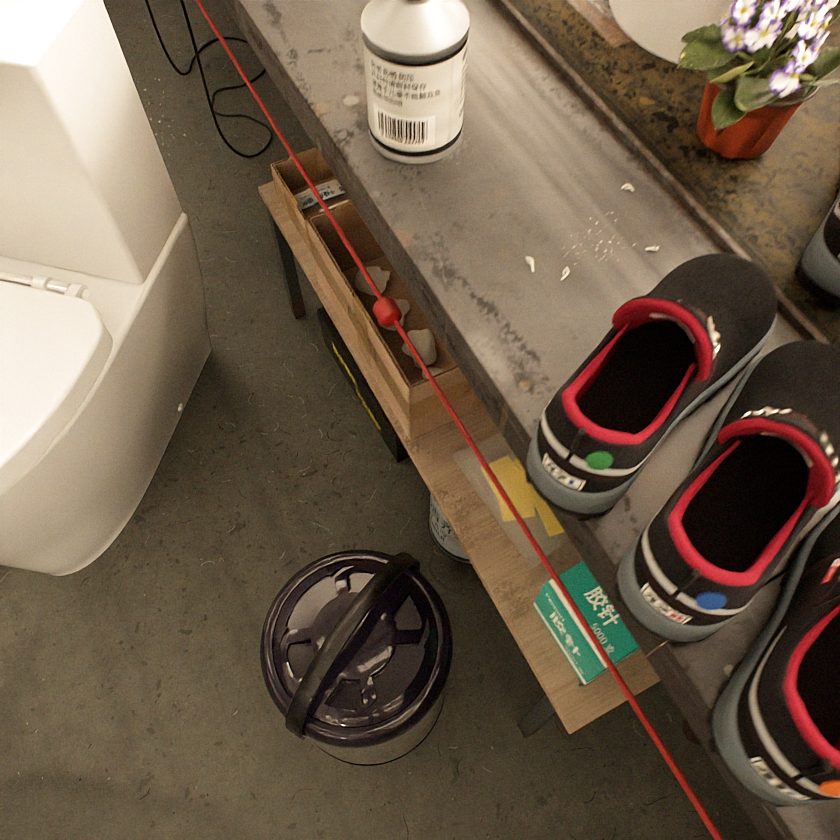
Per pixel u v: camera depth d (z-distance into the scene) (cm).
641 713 64.7
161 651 130.6
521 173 82.0
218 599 135.0
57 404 100.7
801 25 71.0
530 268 75.7
